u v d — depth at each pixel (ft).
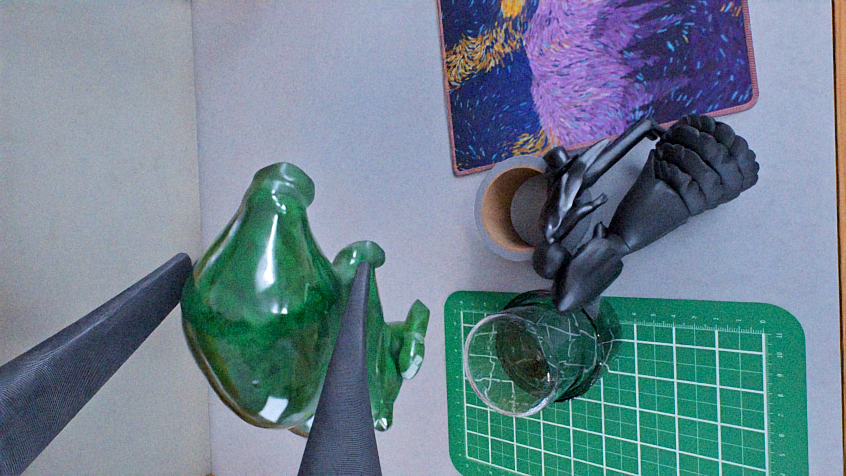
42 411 0.276
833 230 0.891
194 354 0.400
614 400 1.148
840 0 0.874
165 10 2.302
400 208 1.566
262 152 2.051
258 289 0.384
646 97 1.077
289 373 0.399
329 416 0.249
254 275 0.387
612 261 0.911
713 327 1.013
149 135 2.230
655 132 1.011
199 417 2.394
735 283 0.991
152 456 2.209
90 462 2.009
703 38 1.004
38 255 1.881
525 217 1.286
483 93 1.343
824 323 0.904
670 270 1.067
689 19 1.019
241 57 2.128
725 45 0.980
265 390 0.392
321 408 0.256
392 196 1.587
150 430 2.205
